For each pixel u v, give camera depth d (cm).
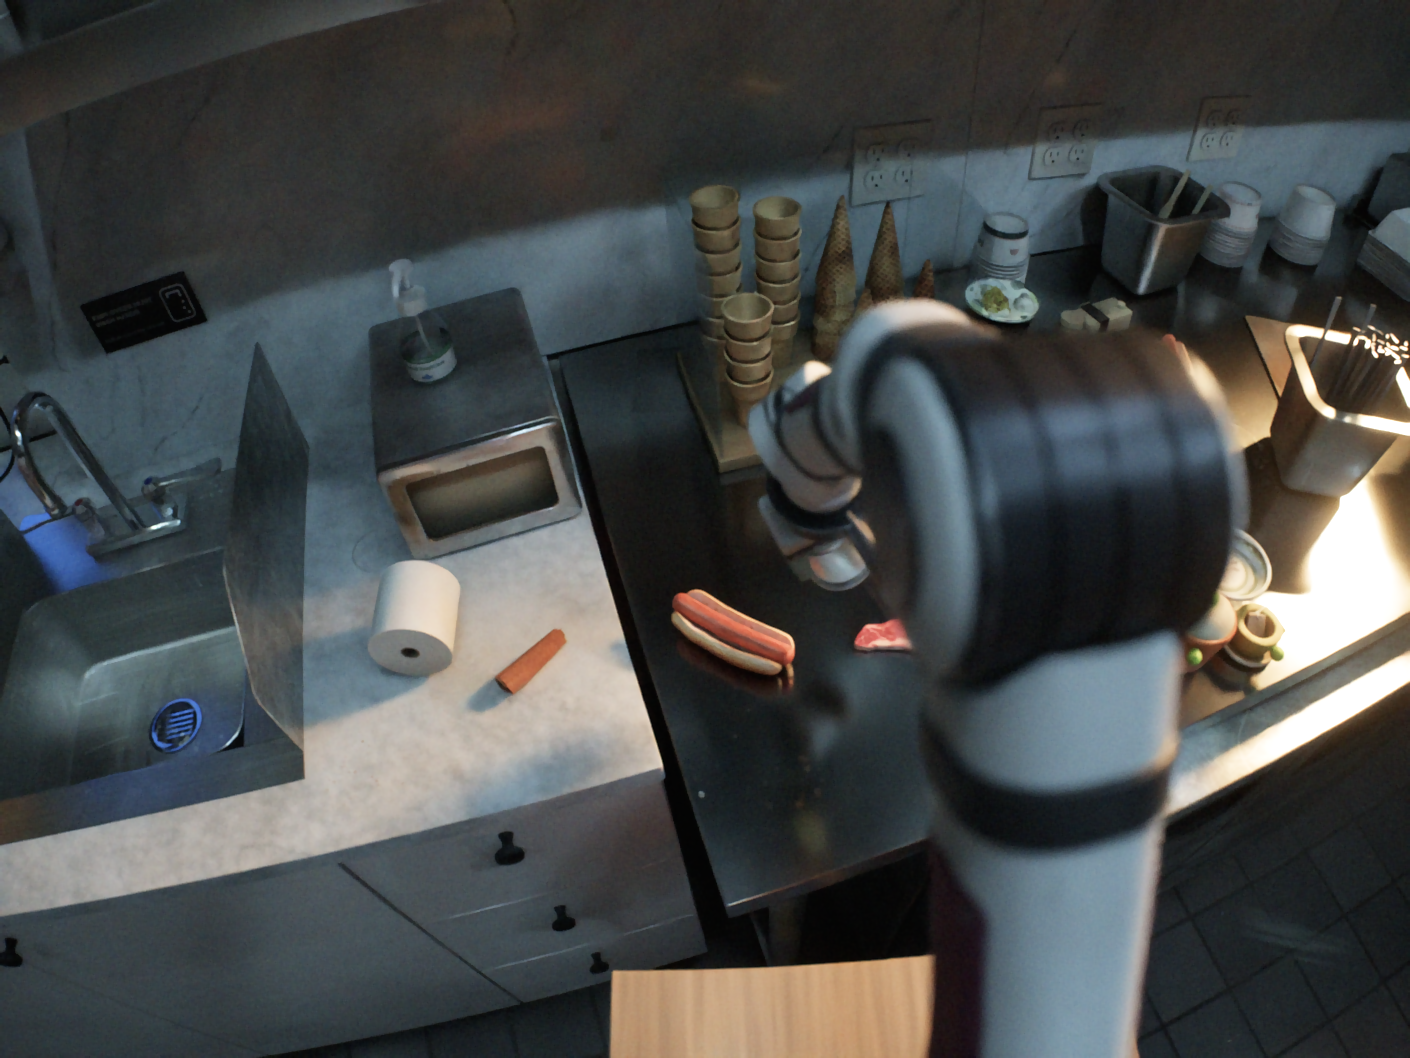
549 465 87.6
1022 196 119.0
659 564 89.9
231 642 100.6
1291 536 87.9
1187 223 106.5
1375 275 124.7
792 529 52.8
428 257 98.7
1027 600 14.6
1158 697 15.8
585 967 122.6
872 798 71.4
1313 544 86.9
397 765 75.0
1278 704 80.0
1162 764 16.2
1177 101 113.5
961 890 18.3
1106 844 16.3
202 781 73.3
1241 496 14.9
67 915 65.5
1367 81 119.6
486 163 92.6
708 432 100.1
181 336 93.8
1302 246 124.4
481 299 99.6
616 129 94.7
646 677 183.0
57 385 91.3
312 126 82.5
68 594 89.9
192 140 78.5
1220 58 109.5
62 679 92.4
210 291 91.3
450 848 78.7
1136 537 14.4
